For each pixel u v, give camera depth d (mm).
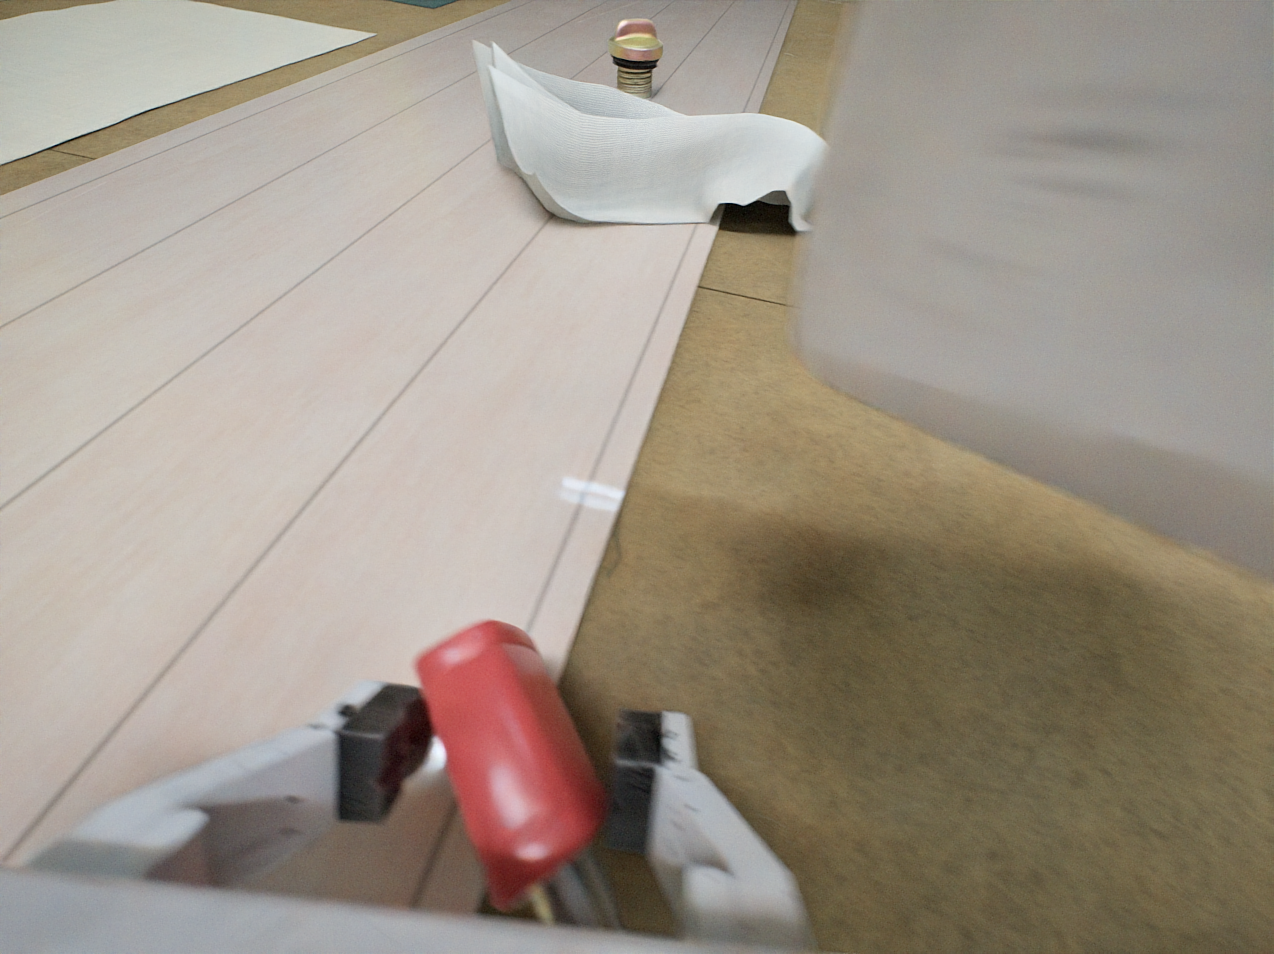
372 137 323
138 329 191
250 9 515
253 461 157
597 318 218
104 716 111
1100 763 123
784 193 291
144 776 105
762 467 175
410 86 391
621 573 146
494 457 165
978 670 135
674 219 279
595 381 192
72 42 405
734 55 531
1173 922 105
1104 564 160
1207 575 161
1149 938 103
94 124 309
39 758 105
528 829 64
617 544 151
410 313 210
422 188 283
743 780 115
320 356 189
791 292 249
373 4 569
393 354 193
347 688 118
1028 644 141
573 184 264
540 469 163
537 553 144
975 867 108
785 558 153
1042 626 145
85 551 134
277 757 65
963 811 115
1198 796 120
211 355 185
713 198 267
